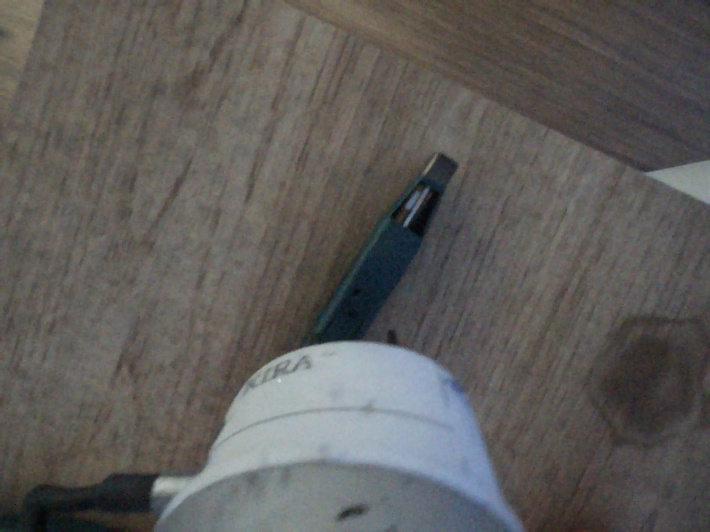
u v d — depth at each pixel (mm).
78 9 178
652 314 216
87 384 199
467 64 918
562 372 216
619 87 949
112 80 183
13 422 199
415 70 191
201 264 196
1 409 198
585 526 229
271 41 185
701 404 225
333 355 108
